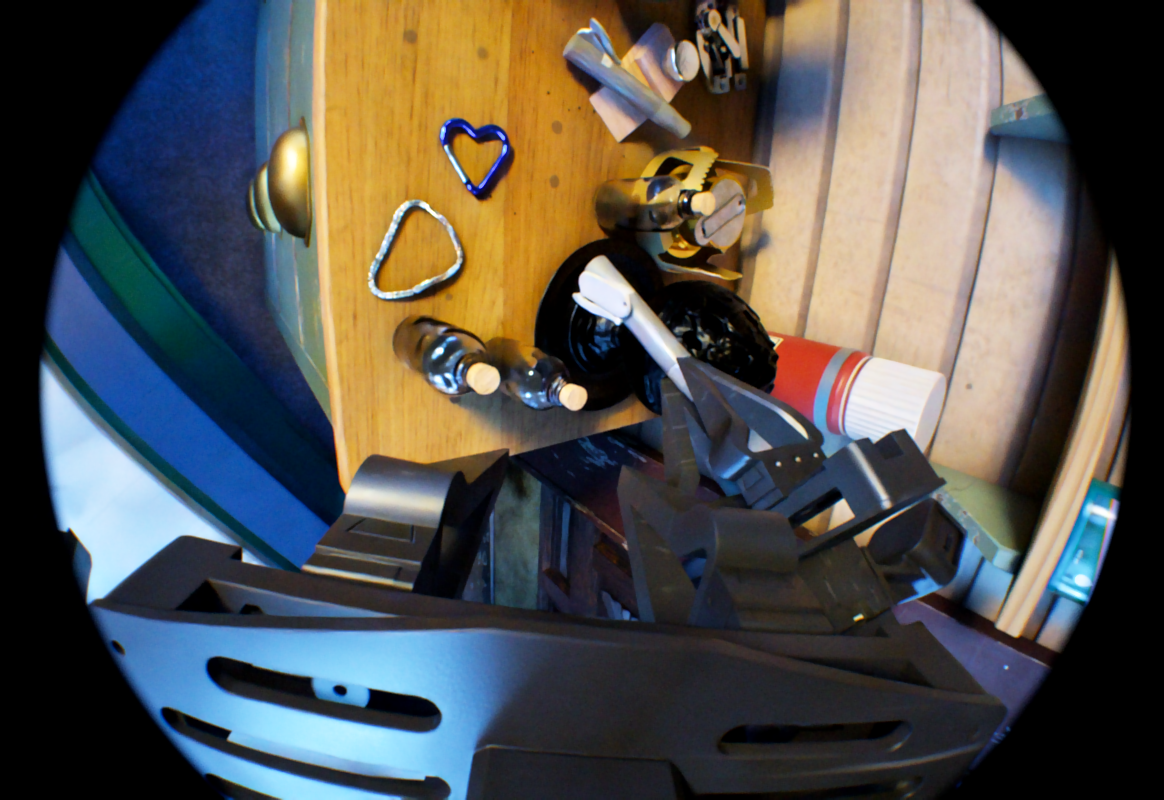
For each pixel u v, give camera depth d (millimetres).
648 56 334
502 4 285
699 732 59
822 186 439
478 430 366
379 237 283
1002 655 327
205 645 53
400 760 58
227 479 720
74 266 514
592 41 313
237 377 777
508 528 1412
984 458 360
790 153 454
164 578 64
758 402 225
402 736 57
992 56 302
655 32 344
